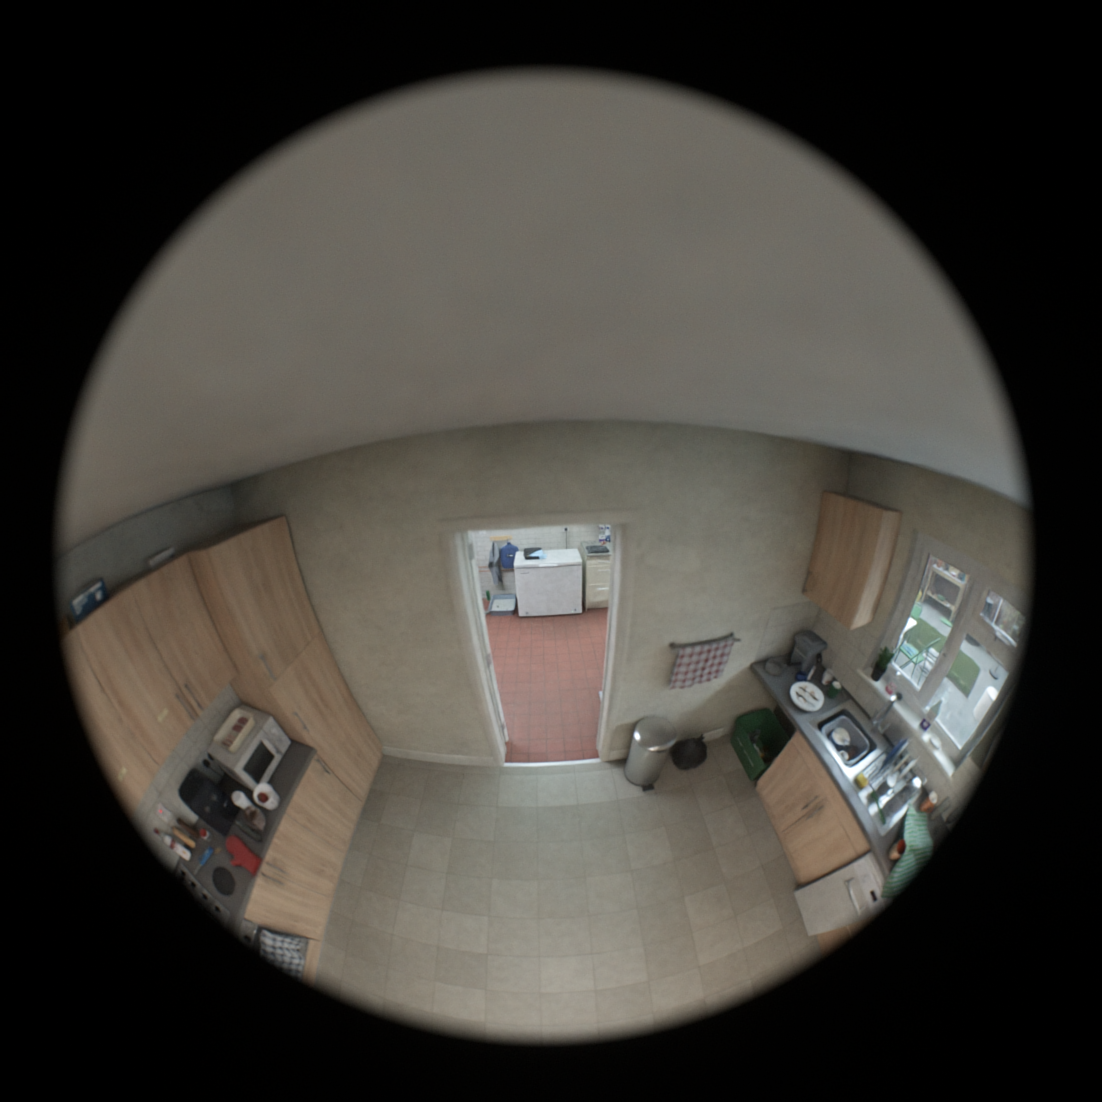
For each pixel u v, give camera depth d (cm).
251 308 7.0
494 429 122.1
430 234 7.5
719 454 126.2
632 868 115.4
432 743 197.4
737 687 184.2
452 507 133.9
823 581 135.0
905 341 5.9
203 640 79.4
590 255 10.5
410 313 15.4
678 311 16.4
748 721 193.9
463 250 9.4
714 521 138.3
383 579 146.1
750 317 14.4
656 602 153.9
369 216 5.0
